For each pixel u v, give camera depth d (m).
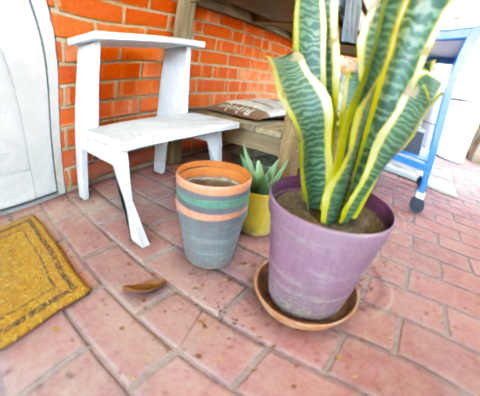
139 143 0.535
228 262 0.599
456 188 1.418
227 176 0.611
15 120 0.587
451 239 0.791
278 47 1.599
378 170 0.361
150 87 0.962
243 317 0.466
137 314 0.436
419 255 0.689
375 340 0.418
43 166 0.697
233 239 0.559
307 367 0.372
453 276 0.598
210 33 1.095
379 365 0.366
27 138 0.624
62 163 0.758
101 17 0.667
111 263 0.544
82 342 0.347
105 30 0.698
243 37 1.290
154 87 0.978
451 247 0.740
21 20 0.534
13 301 0.378
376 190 1.148
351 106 0.314
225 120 0.808
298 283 0.418
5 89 0.550
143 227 0.692
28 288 0.409
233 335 0.425
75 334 0.357
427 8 0.280
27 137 0.623
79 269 0.502
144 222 0.714
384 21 0.240
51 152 0.709
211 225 0.508
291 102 0.397
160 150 0.997
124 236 0.643
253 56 1.424
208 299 0.498
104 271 0.516
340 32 1.152
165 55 0.849
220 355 0.383
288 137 0.800
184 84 0.838
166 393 0.304
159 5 0.816
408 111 0.299
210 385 0.329
